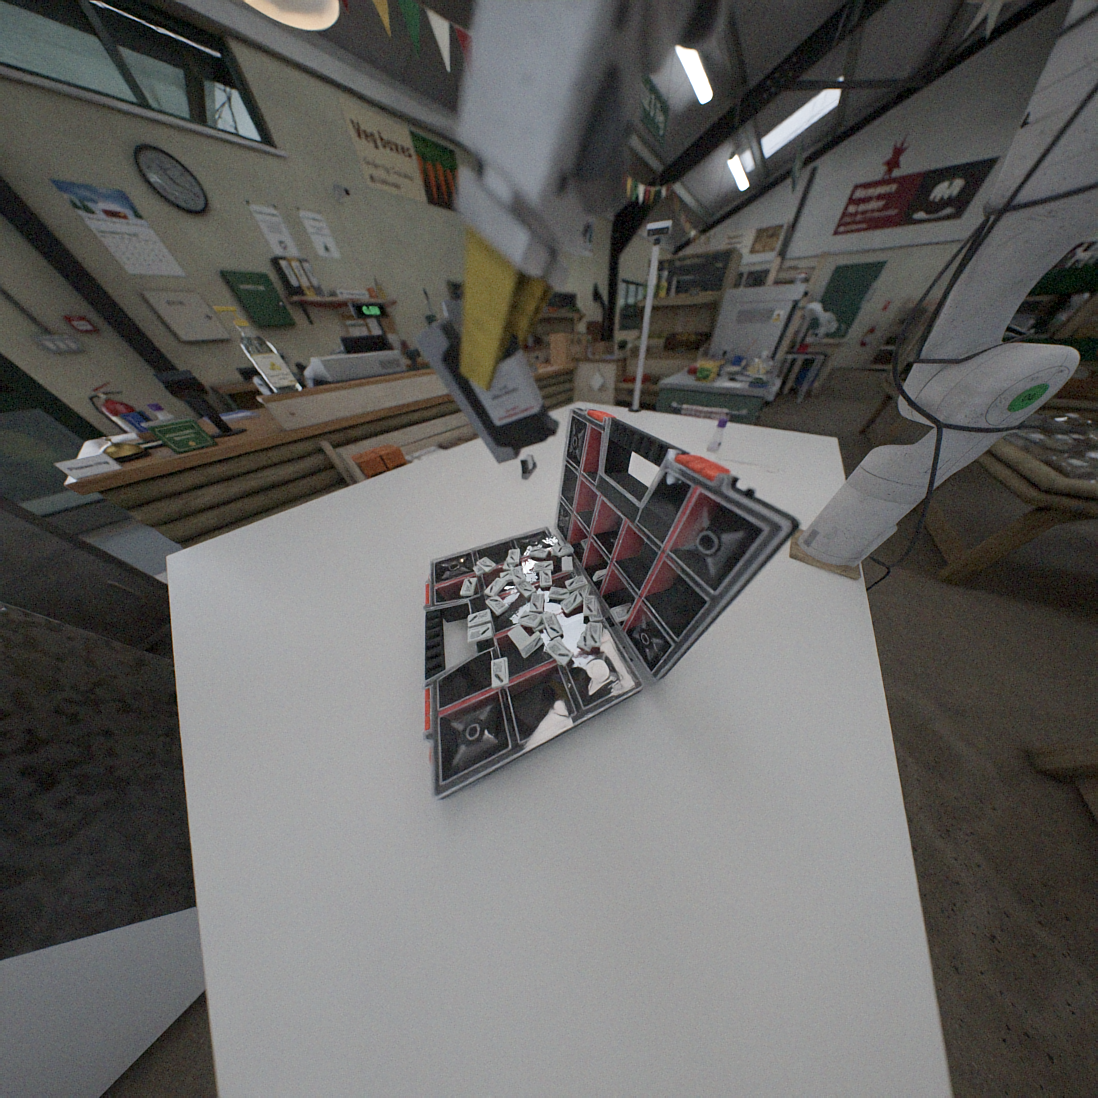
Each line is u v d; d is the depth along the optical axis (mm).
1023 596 1319
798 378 4837
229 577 499
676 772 263
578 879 213
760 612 404
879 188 5508
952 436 298
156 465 729
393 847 229
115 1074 483
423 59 2301
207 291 2020
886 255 5932
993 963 570
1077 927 598
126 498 719
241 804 253
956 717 933
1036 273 233
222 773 271
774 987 174
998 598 1315
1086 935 590
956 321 274
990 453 1352
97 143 1529
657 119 2551
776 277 2498
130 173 1635
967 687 1006
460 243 3314
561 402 2202
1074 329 1831
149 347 1820
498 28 66
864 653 349
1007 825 728
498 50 68
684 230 7230
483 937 193
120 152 1589
